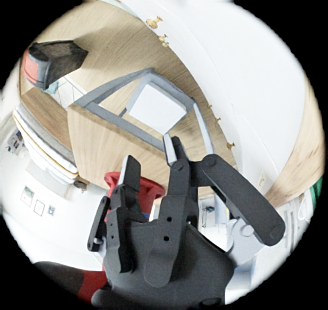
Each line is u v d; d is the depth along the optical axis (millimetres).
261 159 93
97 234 56
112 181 256
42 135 638
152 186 258
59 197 1689
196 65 219
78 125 138
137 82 699
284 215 152
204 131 440
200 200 2977
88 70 584
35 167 1289
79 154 215
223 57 62
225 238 2854
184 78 630
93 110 138
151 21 84
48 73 229
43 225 918
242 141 181
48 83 294
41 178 1373
